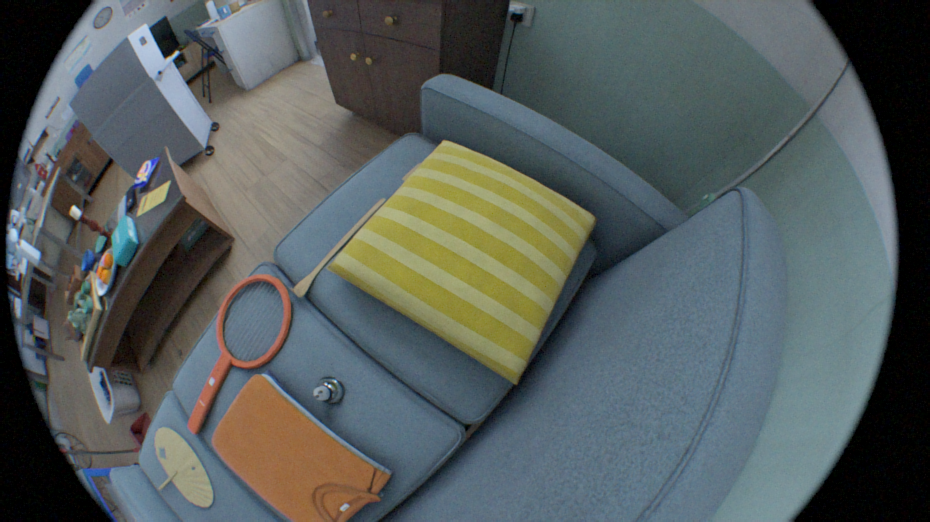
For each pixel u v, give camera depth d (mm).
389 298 460
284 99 1430
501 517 207
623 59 597
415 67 743
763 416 105
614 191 514
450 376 491
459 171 525
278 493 296
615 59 616
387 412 451
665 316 273
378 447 416
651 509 97
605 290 547
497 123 577
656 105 645
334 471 341
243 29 1049
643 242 542
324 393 408
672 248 361
